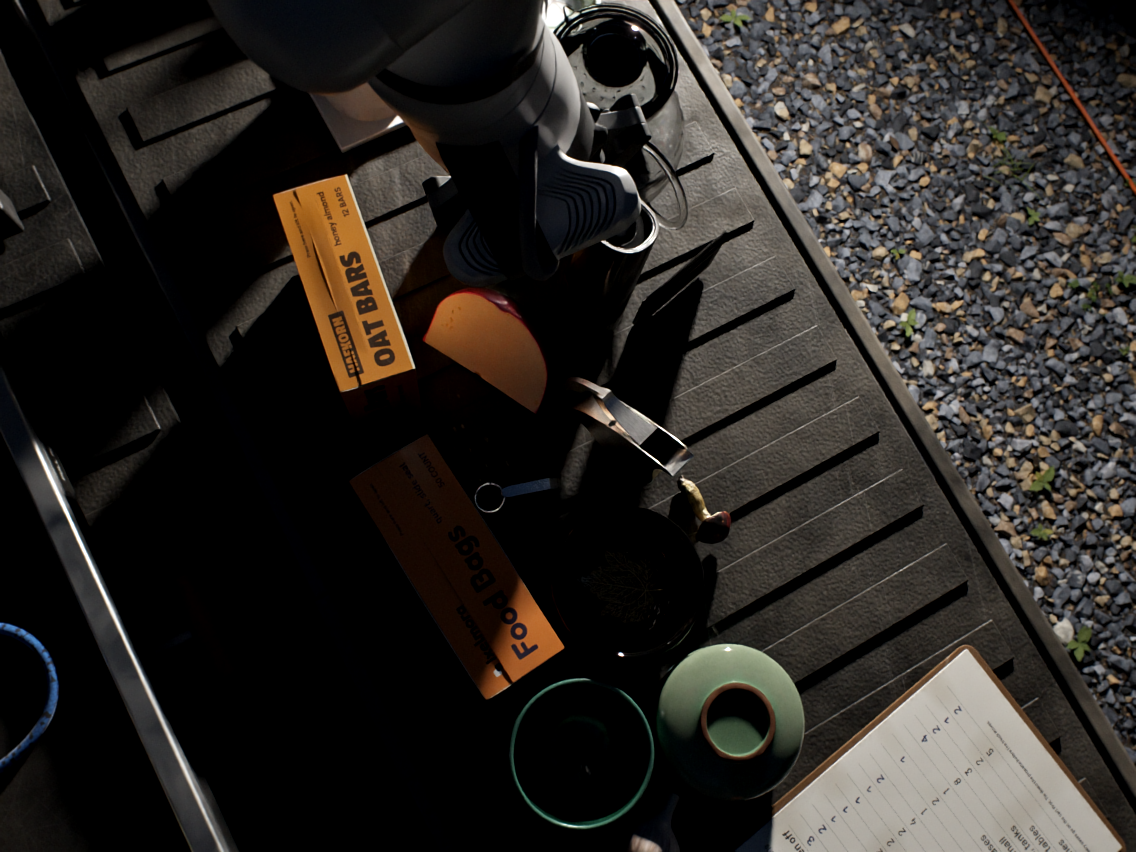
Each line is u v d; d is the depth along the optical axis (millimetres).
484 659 811
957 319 1921
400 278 941
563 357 947
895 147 1975
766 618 914
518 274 456
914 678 914
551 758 852
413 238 955
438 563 822
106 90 952
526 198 416
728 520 900
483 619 816
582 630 864
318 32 281
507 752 814
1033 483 1847
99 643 744
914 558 943
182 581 803
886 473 958
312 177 957
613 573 892
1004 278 1954
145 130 944
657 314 963
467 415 920
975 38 2062
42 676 746
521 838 846
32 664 747
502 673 810
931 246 1950
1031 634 946
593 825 787
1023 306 1943
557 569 840
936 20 2068
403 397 843
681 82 1026
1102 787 916
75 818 728
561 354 947
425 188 552
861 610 923
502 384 923
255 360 909
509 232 435
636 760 832
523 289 953
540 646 817
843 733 896
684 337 961
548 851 849
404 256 947
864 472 956
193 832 724
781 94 1984
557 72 414
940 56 2037
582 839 854
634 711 818
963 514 961
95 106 948
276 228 938
